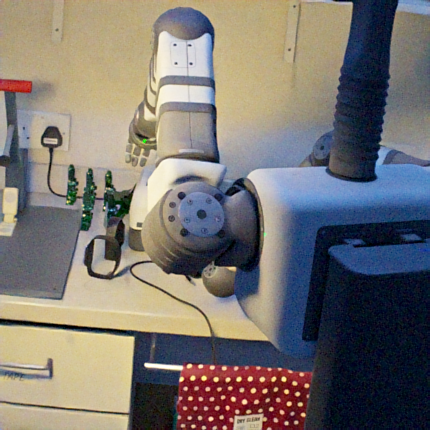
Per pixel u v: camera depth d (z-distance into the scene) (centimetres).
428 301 129.1
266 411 201.1
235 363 272.1
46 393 208.6
